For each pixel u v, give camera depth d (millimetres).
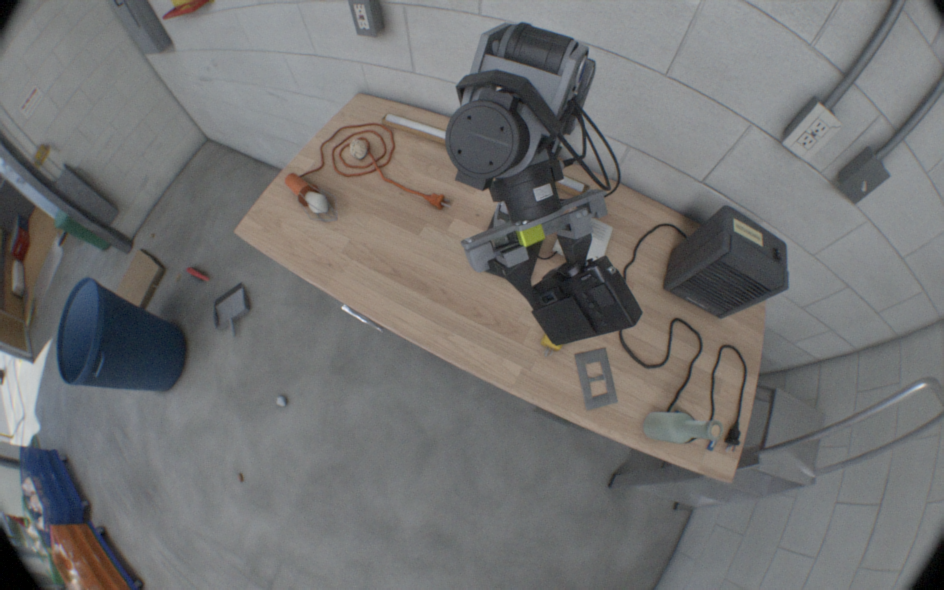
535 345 612
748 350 598
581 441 1328
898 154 234
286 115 1250
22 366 1171
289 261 679
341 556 1100
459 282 661
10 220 1540
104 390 1287
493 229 309
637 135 628
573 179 744
